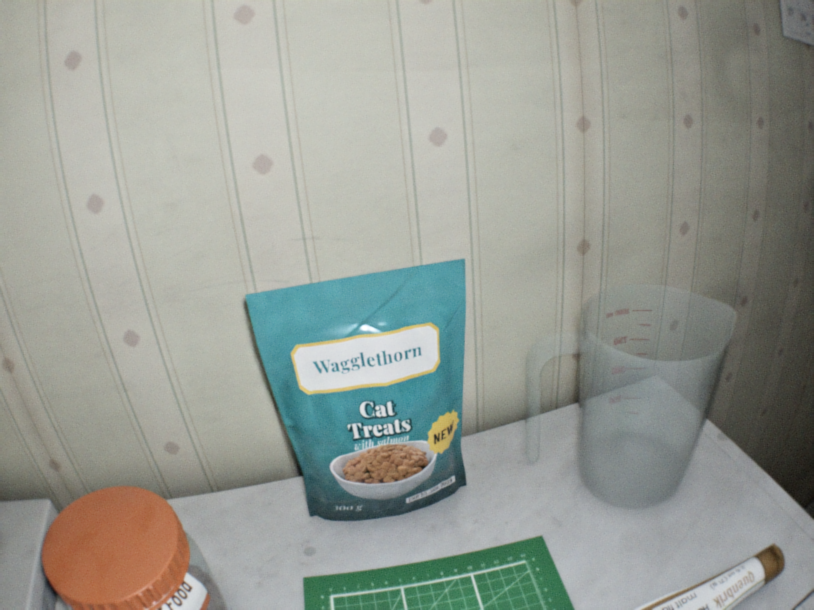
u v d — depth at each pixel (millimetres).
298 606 340
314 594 346
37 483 417
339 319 357
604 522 382
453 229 434
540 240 460
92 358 391
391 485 393
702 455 425
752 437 714
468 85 391
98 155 335
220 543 396
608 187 458
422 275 353
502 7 371
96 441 419
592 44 401
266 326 348
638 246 493
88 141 329
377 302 356
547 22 385
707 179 487
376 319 360
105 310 380
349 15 348
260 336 350
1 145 304
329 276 422
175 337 406
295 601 344
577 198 454
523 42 387
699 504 374
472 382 499
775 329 623
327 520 419
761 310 595
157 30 313
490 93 398
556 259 472
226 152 364
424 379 374
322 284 342
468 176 420
